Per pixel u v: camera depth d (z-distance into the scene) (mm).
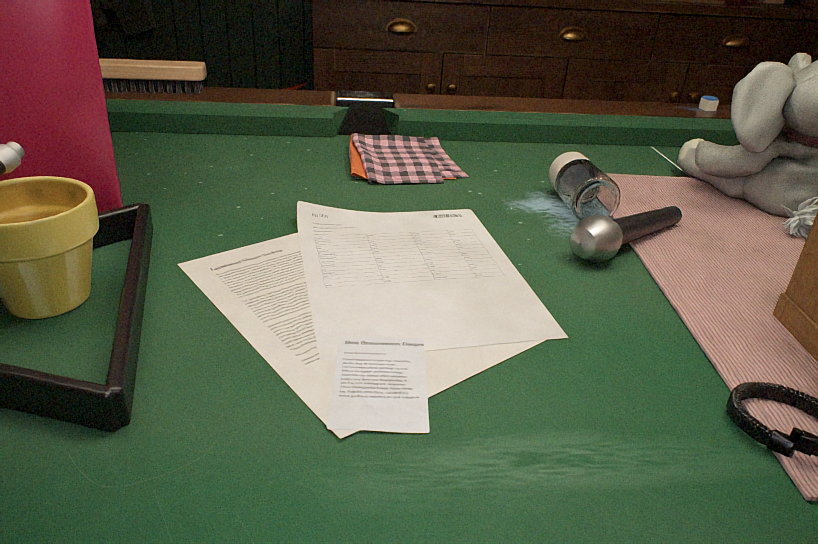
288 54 2413
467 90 2203
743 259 694
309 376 484
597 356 529
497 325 559
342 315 560
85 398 410
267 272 620
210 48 2379
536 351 530
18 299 515
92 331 521
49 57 599
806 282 554
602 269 666
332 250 667
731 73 2244
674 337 560
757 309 601
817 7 2367
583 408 470
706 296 618
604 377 504
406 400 465
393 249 677
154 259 632
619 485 407
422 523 373
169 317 545
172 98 1014
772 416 467
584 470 416
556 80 2204
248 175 846
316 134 1005
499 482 403
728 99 2298
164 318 543
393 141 951
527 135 1034
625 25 2132
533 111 1065
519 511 384
